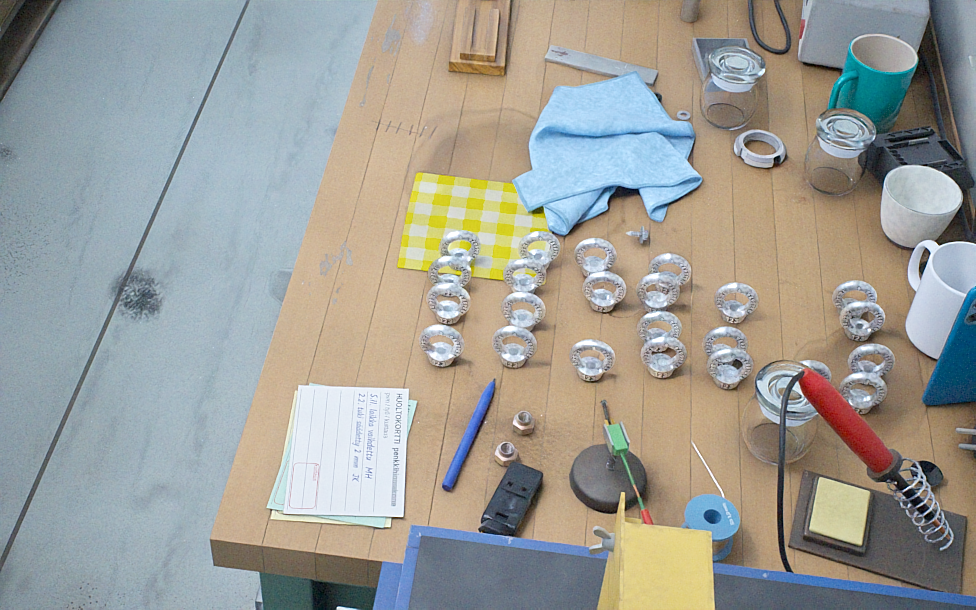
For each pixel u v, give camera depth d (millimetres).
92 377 2418
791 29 1758
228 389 2418
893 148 1523
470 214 1459
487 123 1577
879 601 1001
